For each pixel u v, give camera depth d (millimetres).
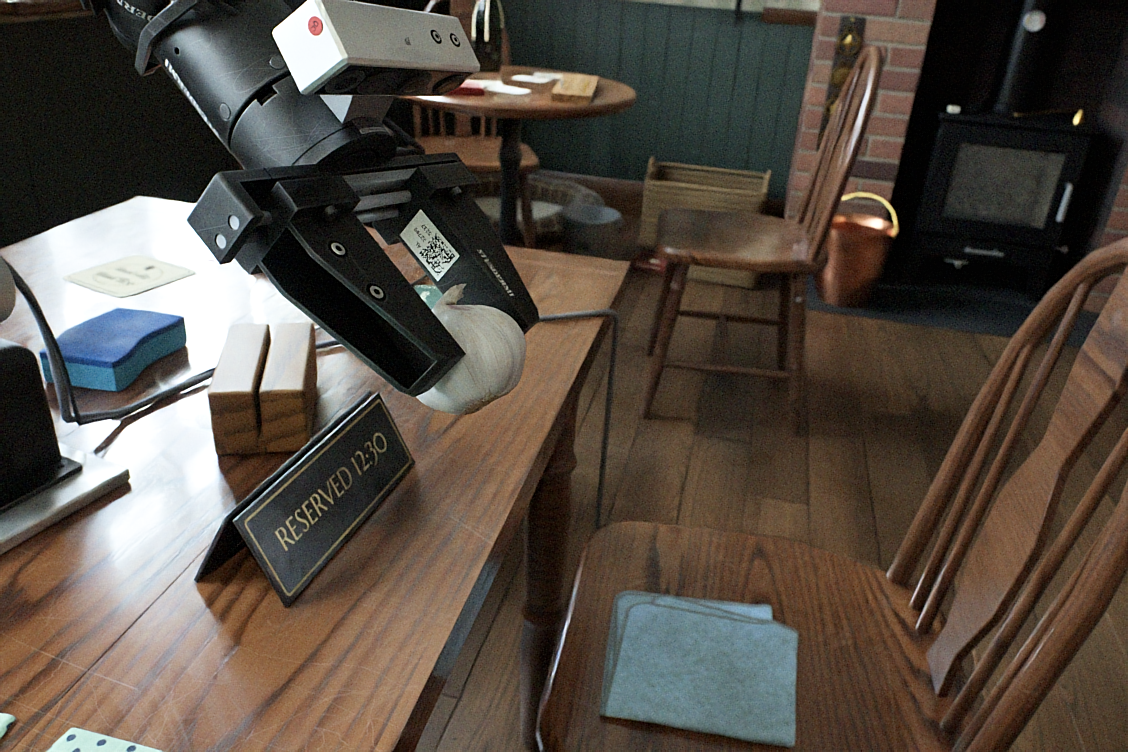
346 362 762
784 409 2336
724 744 791
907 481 2055
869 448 2180
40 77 1773
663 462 2059
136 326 735
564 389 743
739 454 2114
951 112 3013
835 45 2949
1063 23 3142
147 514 554
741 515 1888
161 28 350
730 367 2173
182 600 488
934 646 895
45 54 1777
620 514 1863
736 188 3614
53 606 477
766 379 2491
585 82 2045
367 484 572
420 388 338
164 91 2142
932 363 2664
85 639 458
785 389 2442
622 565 1007
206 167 2352
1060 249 3143
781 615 949
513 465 633
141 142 2091
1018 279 3432
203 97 356
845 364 2617
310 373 658
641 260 3212
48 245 968
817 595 983
